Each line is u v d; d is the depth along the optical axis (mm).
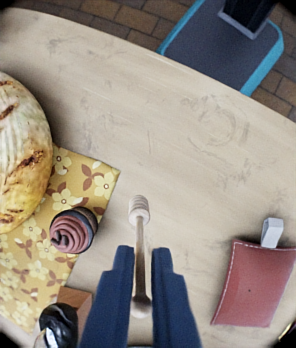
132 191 270
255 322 230
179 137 253
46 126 253
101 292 75
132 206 172
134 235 278
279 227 225
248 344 275
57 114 273
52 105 272
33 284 315
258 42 679
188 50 721
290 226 245
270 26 662
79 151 274
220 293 270
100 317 62
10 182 228
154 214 270
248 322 231
